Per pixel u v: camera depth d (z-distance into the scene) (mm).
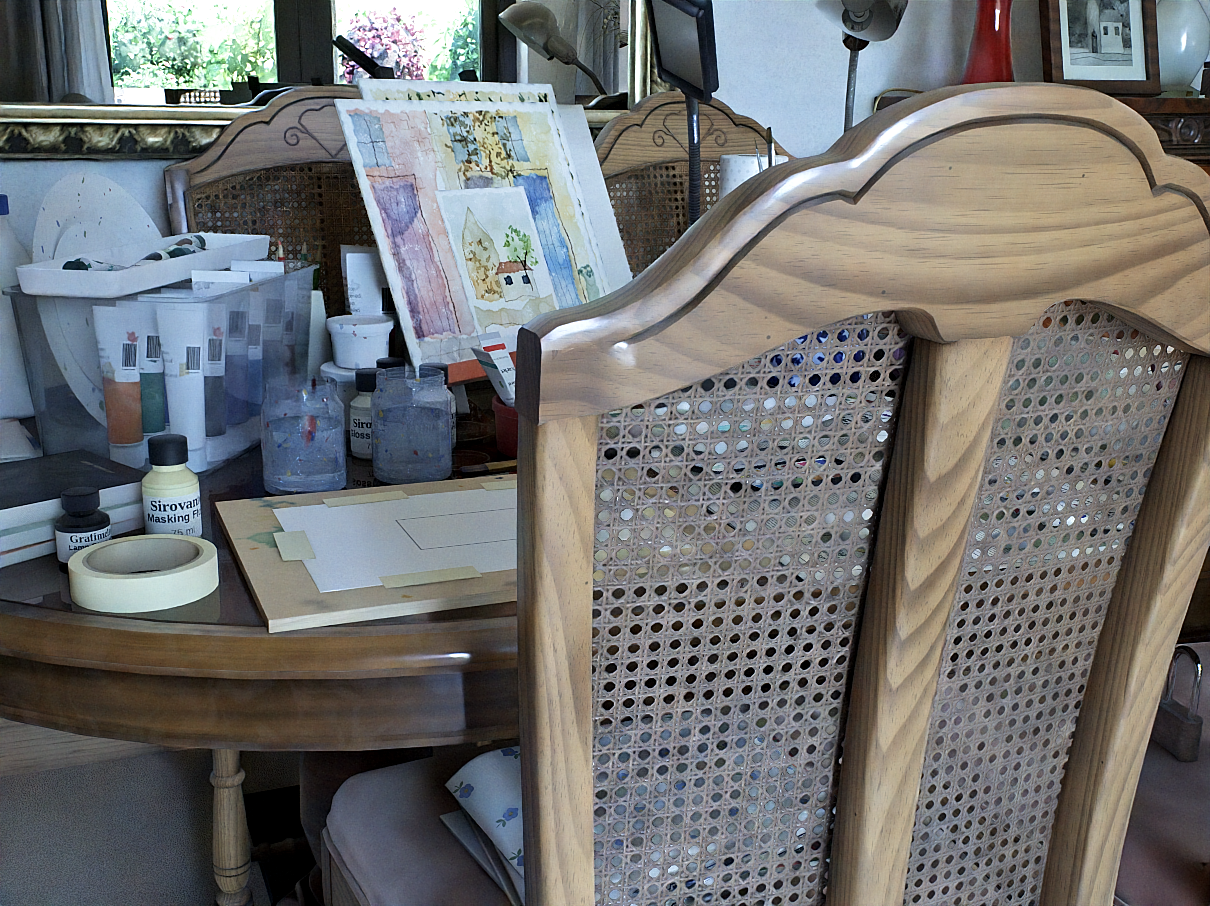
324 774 1417
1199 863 1150
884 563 810
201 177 2000
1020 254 725
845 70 2489
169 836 2073
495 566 1017
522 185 1653
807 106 2480
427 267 1507
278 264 1408
